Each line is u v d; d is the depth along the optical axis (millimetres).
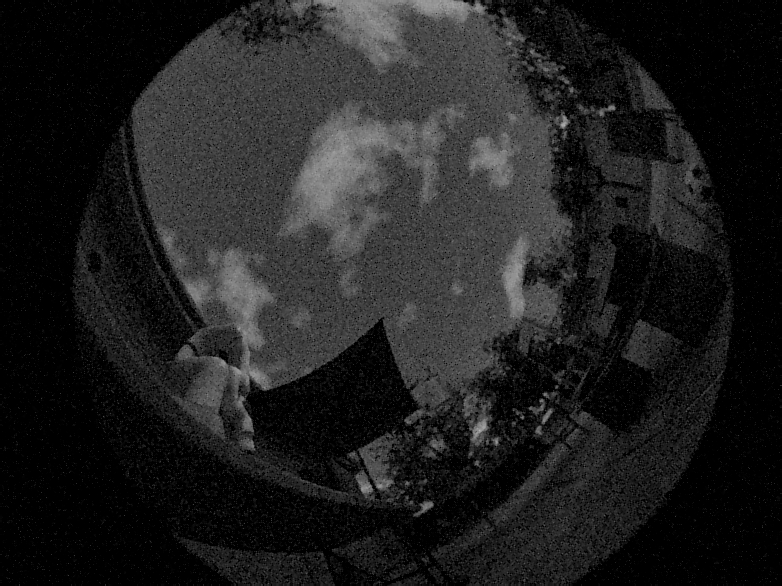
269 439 2501
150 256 1065
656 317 436
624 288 610
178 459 83
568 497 657
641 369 726
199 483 100
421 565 610
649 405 478
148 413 65
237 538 164
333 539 415
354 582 836
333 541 437
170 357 1313
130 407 50
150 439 62
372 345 2054
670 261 327
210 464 108
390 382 2281
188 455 91
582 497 501
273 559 708
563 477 1099
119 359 52
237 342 475
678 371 321
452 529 2411
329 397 2263
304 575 740
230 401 355
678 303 314
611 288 683
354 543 1923
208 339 416
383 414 2636
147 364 906
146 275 1084
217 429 185
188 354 314
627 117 593
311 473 716
